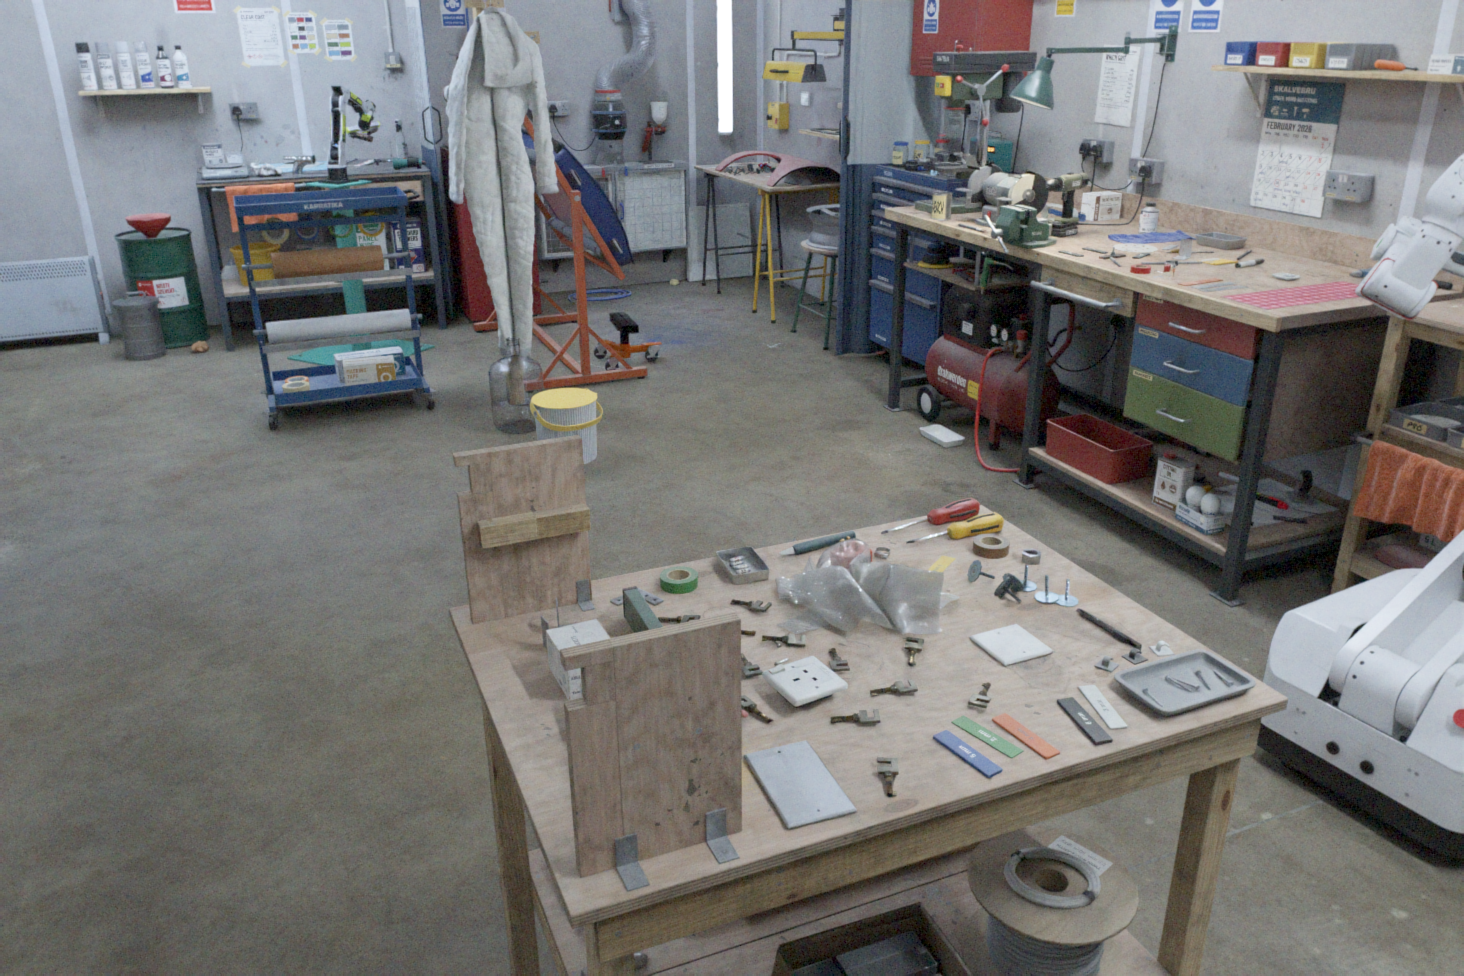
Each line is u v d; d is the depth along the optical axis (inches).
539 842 50.45
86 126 239.40
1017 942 65.82
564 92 275.74
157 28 238.33
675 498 165.69
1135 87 173.37
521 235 188.77
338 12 250.58
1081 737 56.93
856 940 66.98
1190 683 60.80
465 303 262.96
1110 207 177.10
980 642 65.10
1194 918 65.88
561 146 203.83
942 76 178.22
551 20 268.78
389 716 114.24
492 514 66.05
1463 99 124.93
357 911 89.23
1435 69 124.81
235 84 247.57
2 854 95.62
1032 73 155.72
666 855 49.11
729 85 287.99
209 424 197.63
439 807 100.97
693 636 45.79
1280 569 143.14
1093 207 176.16
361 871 93.43
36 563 147.18
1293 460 156.93
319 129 257.24
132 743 110.25
